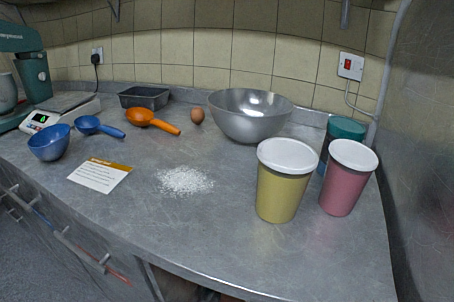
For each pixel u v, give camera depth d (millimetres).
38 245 1196
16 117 719
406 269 288
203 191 478
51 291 960
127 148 608
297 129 758
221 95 719
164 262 342
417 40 391
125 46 904
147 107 818
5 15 995
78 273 864
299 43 673
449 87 280
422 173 321
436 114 300
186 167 547
